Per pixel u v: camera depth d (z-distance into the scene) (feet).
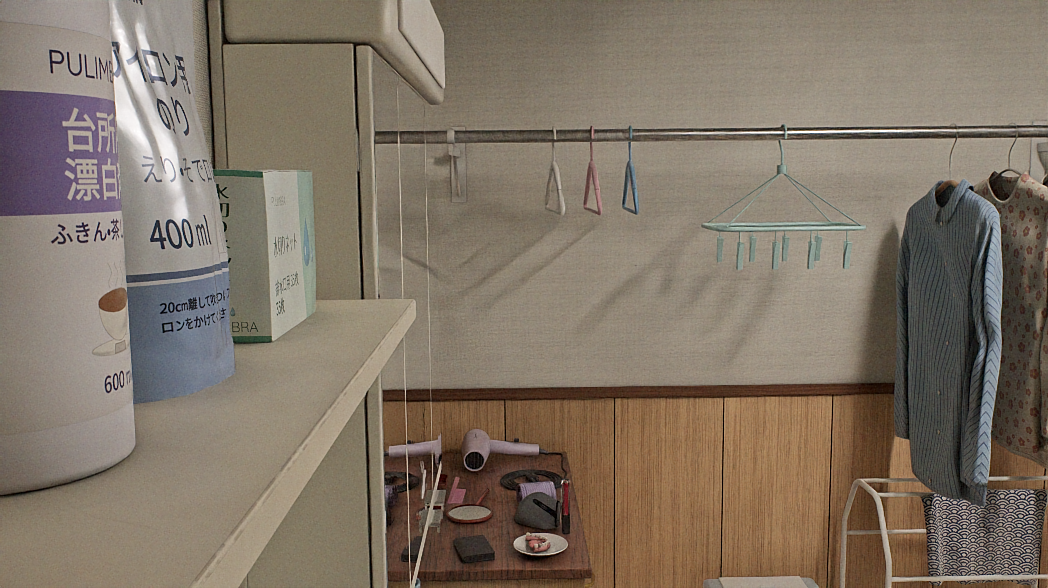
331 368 1.739
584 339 8.722
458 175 8.187
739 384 8.798
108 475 1.117
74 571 0.842
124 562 0.861
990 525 8.044
